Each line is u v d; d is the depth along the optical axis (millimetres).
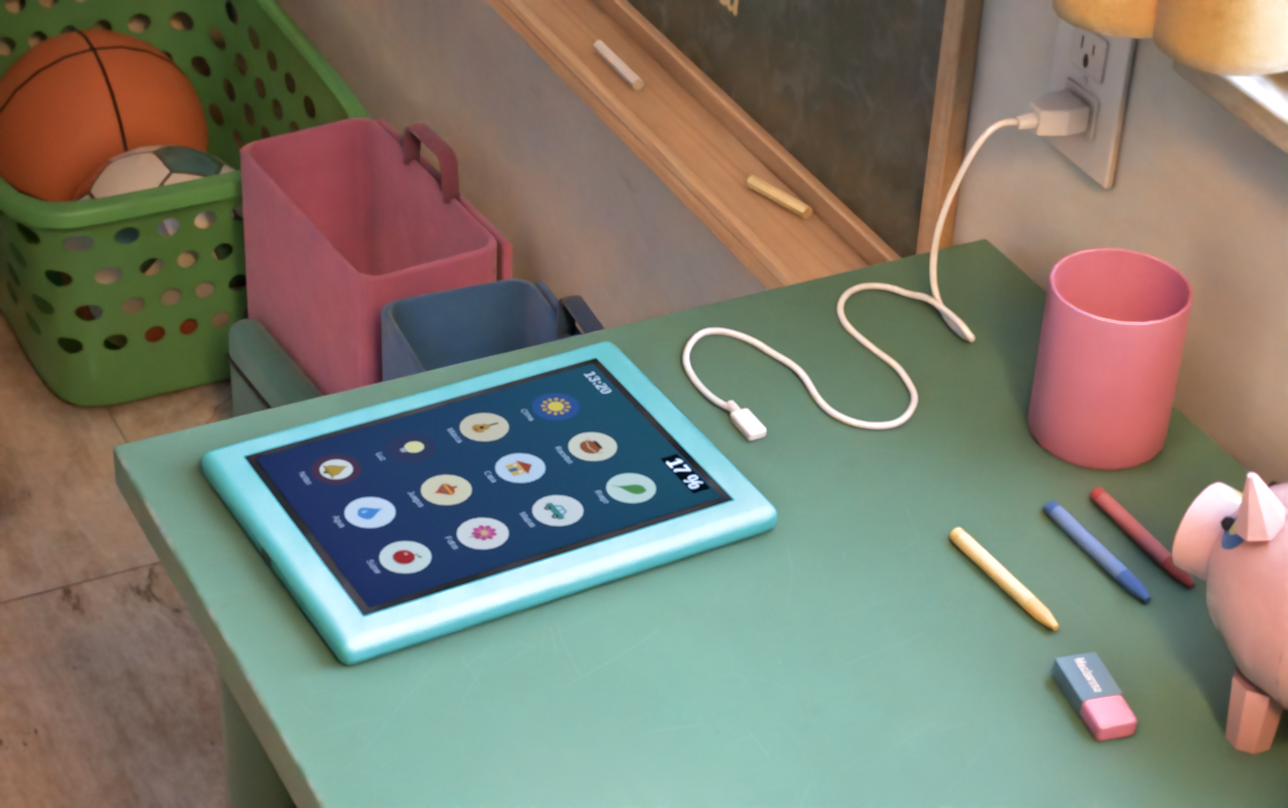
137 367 2706
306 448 1482
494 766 1307
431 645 1378
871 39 1829
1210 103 1522
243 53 2957
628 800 1292
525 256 2511
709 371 1594
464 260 2368
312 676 1354
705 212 1945
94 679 2399
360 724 1327
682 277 2211
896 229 1859
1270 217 1497
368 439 1492
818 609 1417
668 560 1435
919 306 1663
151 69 2864
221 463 1468
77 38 2868
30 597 2488
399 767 1303
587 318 2215
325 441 1488
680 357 1604
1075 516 1494
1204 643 1409
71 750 2323
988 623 1414
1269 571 1275
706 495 1464
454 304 2325
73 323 2640
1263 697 1316
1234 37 1338
